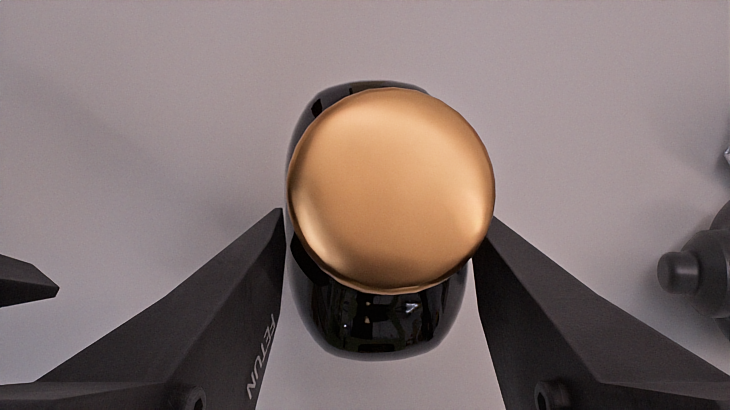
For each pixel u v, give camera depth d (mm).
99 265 225
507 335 103
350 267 87
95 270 224
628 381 71
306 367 221
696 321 225
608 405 69
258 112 232
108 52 234
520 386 99
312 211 88
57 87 232
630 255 228
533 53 237
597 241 228
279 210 124
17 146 230
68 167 229
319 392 220
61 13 236
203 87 233
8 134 230
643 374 73
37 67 233
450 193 88
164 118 232
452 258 88
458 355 223
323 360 222
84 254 225
